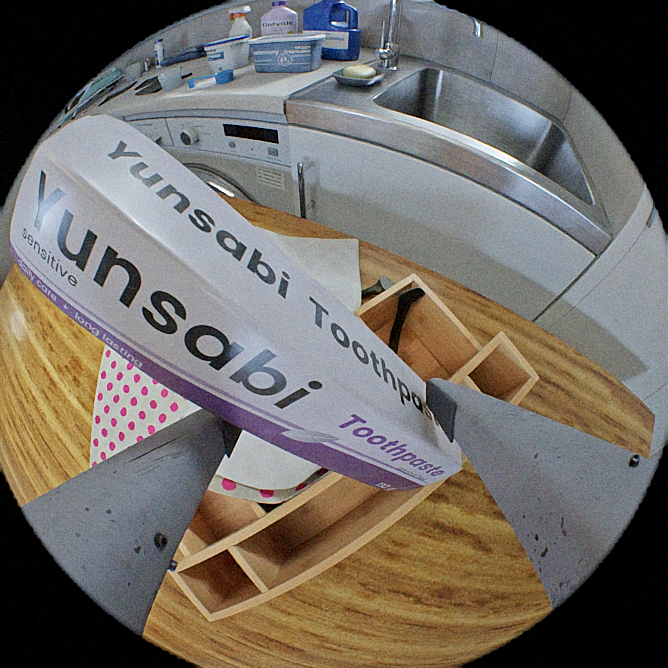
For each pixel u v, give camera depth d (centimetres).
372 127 37.0
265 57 41.7
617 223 26.9
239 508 27.2
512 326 37.5
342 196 52.4
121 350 6.5
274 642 20.4
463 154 33.9
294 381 7.1
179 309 5.6
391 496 22.4
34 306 38.0
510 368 23.8
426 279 40.2
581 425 31.2
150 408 31.8
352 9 35.2
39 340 35.1
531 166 65.6
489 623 20.0
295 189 56.0
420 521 27.5
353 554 26.0
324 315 8.2
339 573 25.0
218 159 60.9
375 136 38.2
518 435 5.5
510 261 45.1
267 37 39.6
